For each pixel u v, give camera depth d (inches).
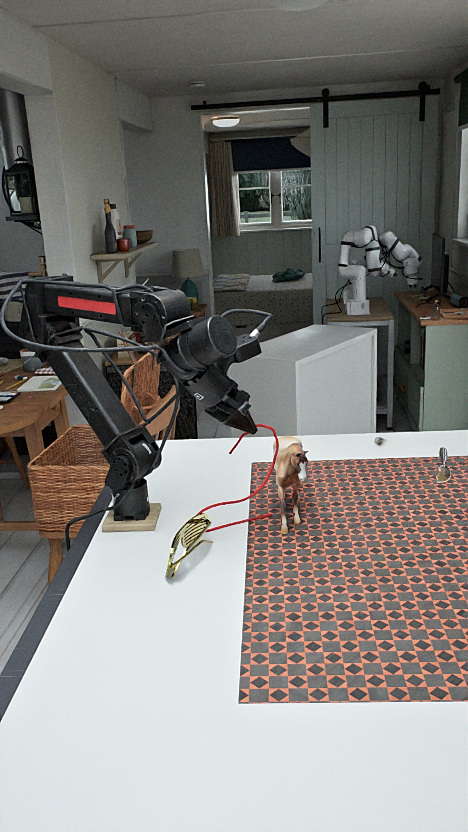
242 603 38.51
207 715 30.43
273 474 55.60
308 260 352.83
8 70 104.78
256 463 58.03
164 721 30.22
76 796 26.71
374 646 34.31
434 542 43.84
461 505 48.61
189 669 33.42
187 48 138.70
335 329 139.17
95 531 48.03
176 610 38.19
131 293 42.04
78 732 29.88
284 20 120.07
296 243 350.83
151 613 38.05
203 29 123.38
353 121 199.89
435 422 154.04
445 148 197.44
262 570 41.67
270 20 119.51
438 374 150.80
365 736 28.82
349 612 37.13
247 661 33.71
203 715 30.44
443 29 134.68
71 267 132.20
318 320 217.27
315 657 33.74
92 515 48.81
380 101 197.47
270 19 118.81
